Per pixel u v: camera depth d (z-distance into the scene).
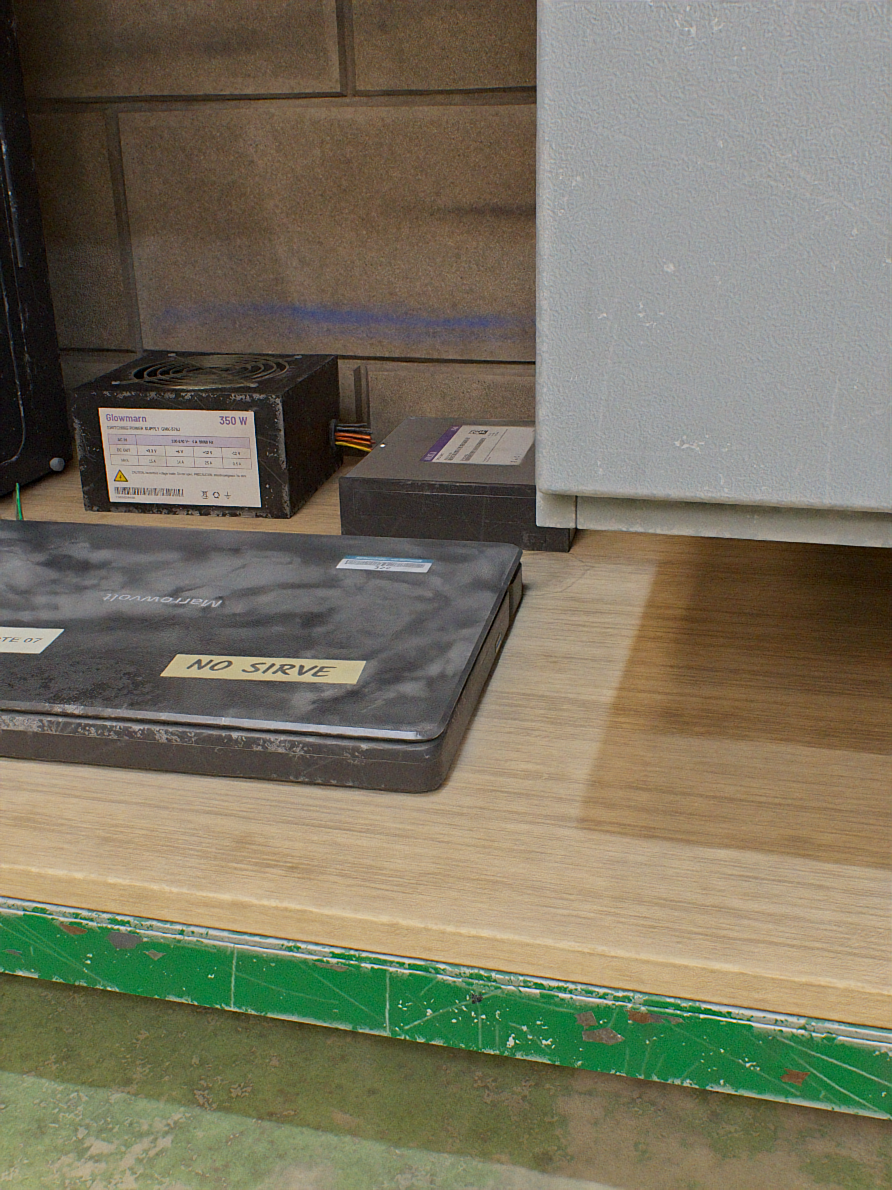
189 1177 0.530
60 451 0.967
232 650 0.583
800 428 0.332
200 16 0.960
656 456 0.344
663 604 0.704
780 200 0.313
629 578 0.743
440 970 0.440
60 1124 0.559
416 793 0.518
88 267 1.058
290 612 0.625
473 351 0.999
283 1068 0.589
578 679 0.616
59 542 0.733
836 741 0.552
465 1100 0.567
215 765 0.527
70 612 0.631
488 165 0.945
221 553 0.709
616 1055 0.434
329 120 0.963
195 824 0.500
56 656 0.581
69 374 1.097
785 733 0.560
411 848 0.480
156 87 0.988
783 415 0.332
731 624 0.675
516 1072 0.583
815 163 0.308
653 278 0.328
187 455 0.858
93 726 0.532
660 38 0.307
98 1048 0.604
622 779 0.525
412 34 0.926
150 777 0.535
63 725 0.535
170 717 0.524
